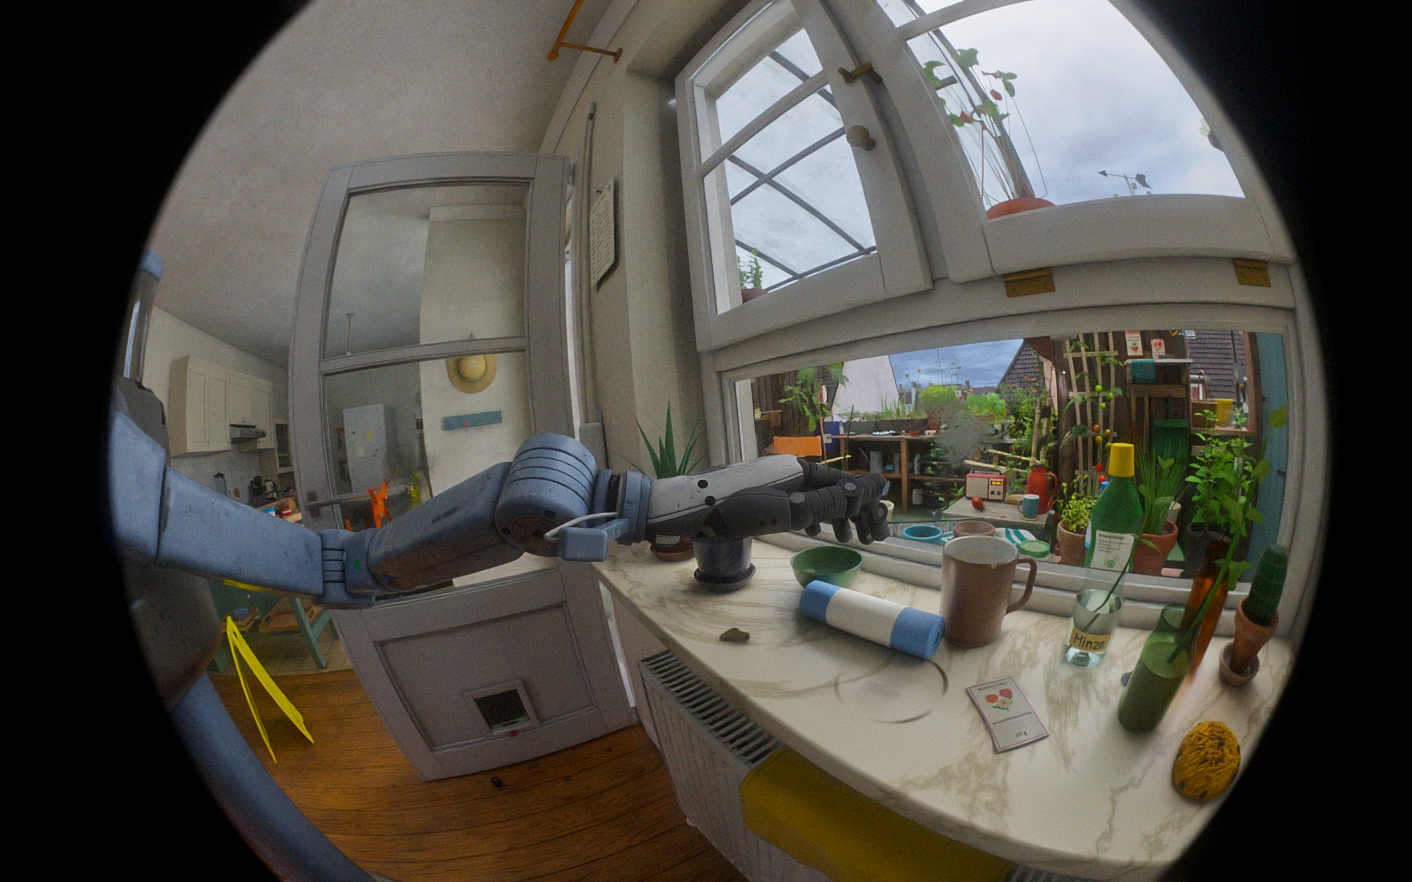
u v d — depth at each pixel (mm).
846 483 308
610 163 738
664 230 750
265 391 1887
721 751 412
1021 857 73
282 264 1038
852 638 363
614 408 840
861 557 468
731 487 297
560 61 787
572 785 860
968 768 159
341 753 603
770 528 293
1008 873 108
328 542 307
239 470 1533
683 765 560
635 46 579
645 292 734
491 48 590
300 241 994
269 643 992
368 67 337
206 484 935
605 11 586
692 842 664
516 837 591
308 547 261
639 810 783
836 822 257
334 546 312
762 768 363
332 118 438
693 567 621
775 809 303
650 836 682
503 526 257
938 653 302
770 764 368
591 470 308
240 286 832
